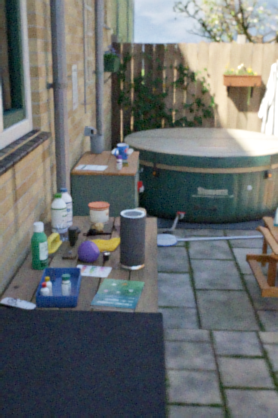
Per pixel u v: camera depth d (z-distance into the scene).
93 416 1.098
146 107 6.930
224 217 5.236
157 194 5.349
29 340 1.385
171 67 6.757
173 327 3.305
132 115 6.960
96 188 3.587
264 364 2.920
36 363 1.283
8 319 1.493
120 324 1.471
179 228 5.182
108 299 1.895
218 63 6.767
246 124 6.997
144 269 2.201
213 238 4.858
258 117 6.962
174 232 5.067
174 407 2.556
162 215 5.419
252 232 5.087
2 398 1.152
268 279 3.821
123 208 3.624
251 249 4.642
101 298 1.902
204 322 3.371
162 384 1.206
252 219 5.376
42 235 2.154
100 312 1.539
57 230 2.619
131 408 1.123
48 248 2.297
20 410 1.114
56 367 1.267
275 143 5.581
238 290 3.841
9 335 1.409
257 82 6.663
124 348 1.352
